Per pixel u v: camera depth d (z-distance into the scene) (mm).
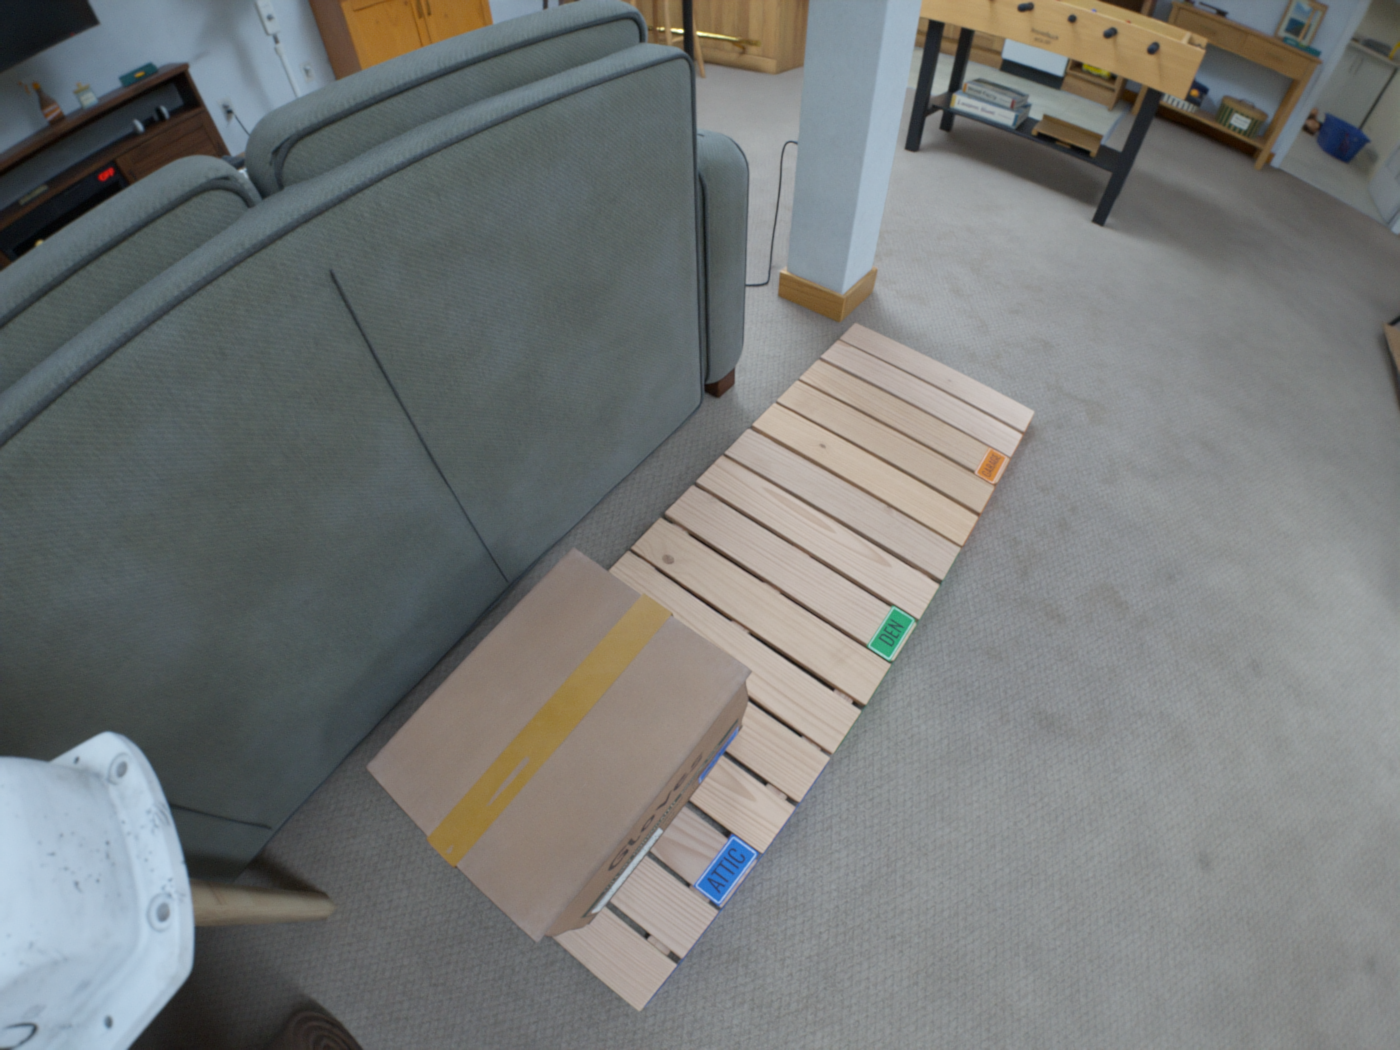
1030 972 737
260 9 1829
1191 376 1489
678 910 782
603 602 751
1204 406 1418
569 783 626
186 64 1681
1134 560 1141
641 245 821
